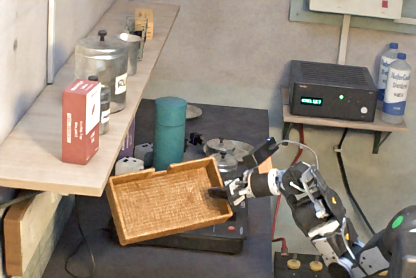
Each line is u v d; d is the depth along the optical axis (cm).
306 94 271.2
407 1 285.6
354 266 161.0
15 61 150.9
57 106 166.4
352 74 284.0
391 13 274.8
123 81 164.1
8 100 148.9
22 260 151.4
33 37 162.6
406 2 285.8
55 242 198.7
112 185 163.4
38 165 138.5
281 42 297.1
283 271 271.0
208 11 294.3
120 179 166.1
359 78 280.0
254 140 275.3
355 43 295.3
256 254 203.4
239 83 304.4
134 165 236.9
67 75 186.0
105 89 151.9
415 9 286.6
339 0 274.4
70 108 136.3
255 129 285.0
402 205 319.7
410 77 298.9
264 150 164.0
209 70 303.1
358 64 298.4
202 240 199.6
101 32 161.5
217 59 301.3
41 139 149.4
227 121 290.4
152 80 306.1
